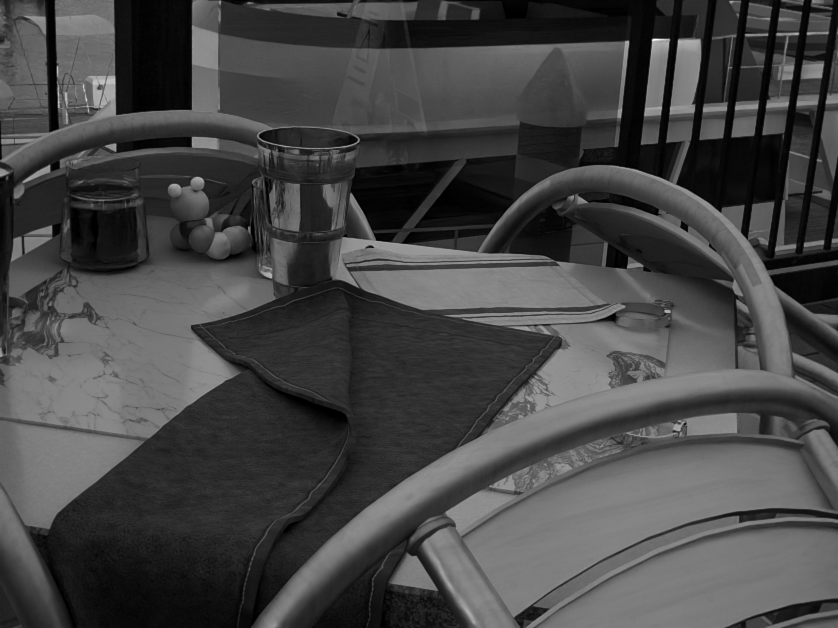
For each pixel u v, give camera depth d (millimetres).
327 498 897
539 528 779
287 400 1032
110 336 1159
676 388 825
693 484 832
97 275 1311
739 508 828
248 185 1543
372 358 1134
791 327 1271
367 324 1211
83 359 1106
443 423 1016
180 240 1398
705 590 779
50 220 1514
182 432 960
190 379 1079
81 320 1192
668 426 1050
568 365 1154
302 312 1210
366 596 802
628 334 1235
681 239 1327
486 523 774
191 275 1327
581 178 1426
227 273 1347
